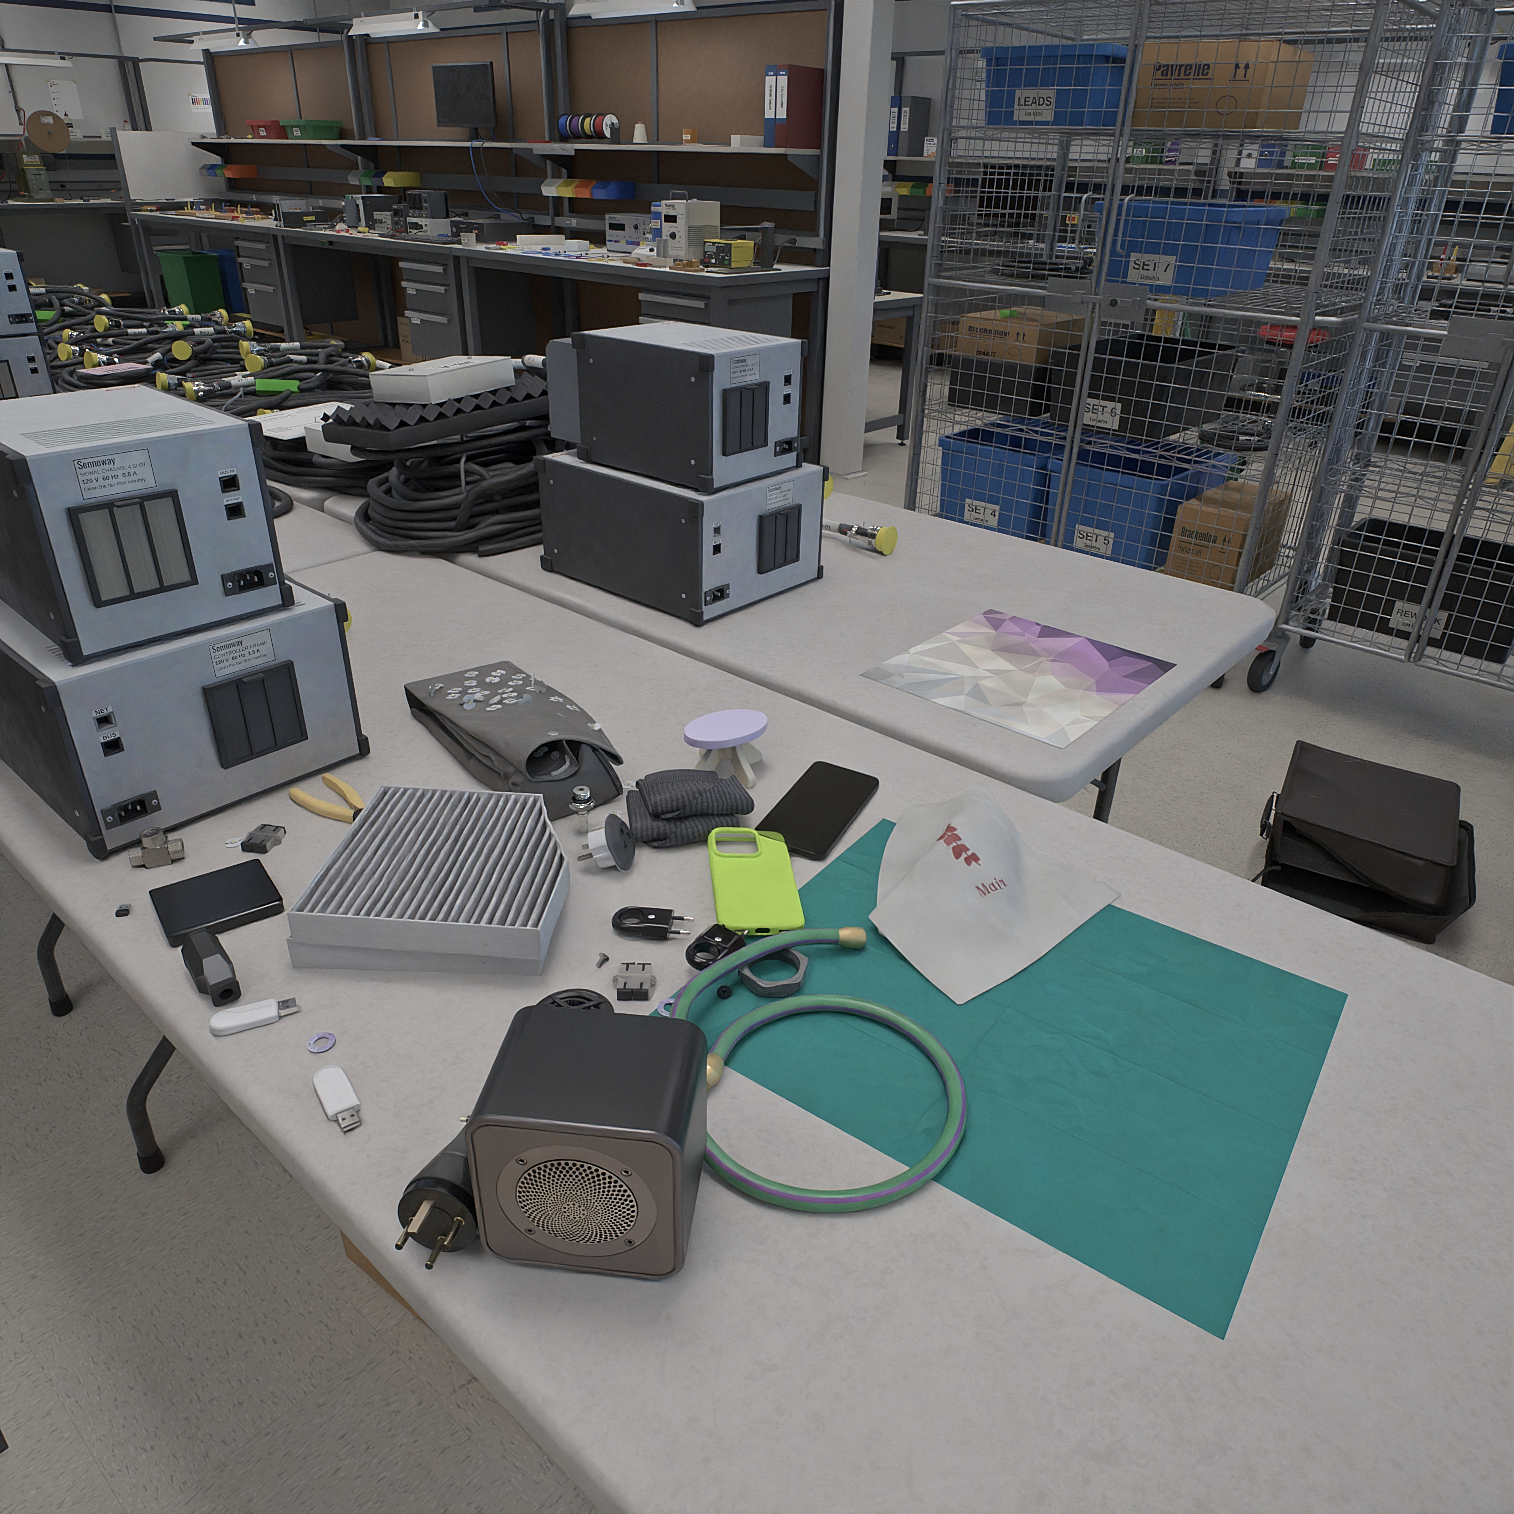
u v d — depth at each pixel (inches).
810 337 193.96
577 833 41.20
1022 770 46.50
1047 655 57.26
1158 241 112.28
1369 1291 25.06
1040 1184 27.53
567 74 212.42
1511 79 93.77
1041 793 46.60
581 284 231.67
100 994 74.74
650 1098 23.20
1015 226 277.84
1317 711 119.51
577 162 220.20
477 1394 51.36
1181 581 68.29
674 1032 24.97
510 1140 22.85
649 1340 23.62
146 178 296.03
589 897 37.69
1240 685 125.01
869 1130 28.94
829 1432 21.99
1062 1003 33.53
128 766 38.33
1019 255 260.71
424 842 36.93
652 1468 21.29
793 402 59.73
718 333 59.91
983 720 50.46
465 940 32.89
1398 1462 21.68
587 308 233.01
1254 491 131.14
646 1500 20.78
